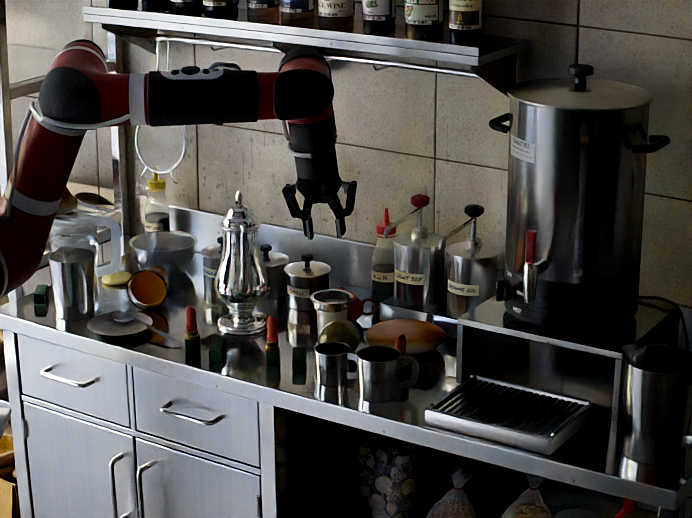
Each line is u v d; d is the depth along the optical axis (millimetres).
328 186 2700
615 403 2549
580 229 2527
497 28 2873
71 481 3118
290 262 3281
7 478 3682
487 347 2780
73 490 3123
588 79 2603
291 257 3276
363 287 3193
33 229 2734
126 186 3492
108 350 2896
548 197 2527
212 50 3263
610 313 2589
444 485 3028
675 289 2819
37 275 3763
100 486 3072
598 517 2933
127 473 3015
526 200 2560
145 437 2956
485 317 2680
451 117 2984
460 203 3028
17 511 3503
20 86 3133
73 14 3457
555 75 2834
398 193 3103
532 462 2433
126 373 2936
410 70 3006
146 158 3453
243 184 3317
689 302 2810
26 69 3285
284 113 2495
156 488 2980
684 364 2430
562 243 2541
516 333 2620
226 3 2992
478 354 2752
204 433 2864
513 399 2582
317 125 2636
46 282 3751
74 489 3120
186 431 2889
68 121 2465
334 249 3207
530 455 2433
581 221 2522
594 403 2559
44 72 3249
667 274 2820
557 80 2592
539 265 2538
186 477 2924
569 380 2723
